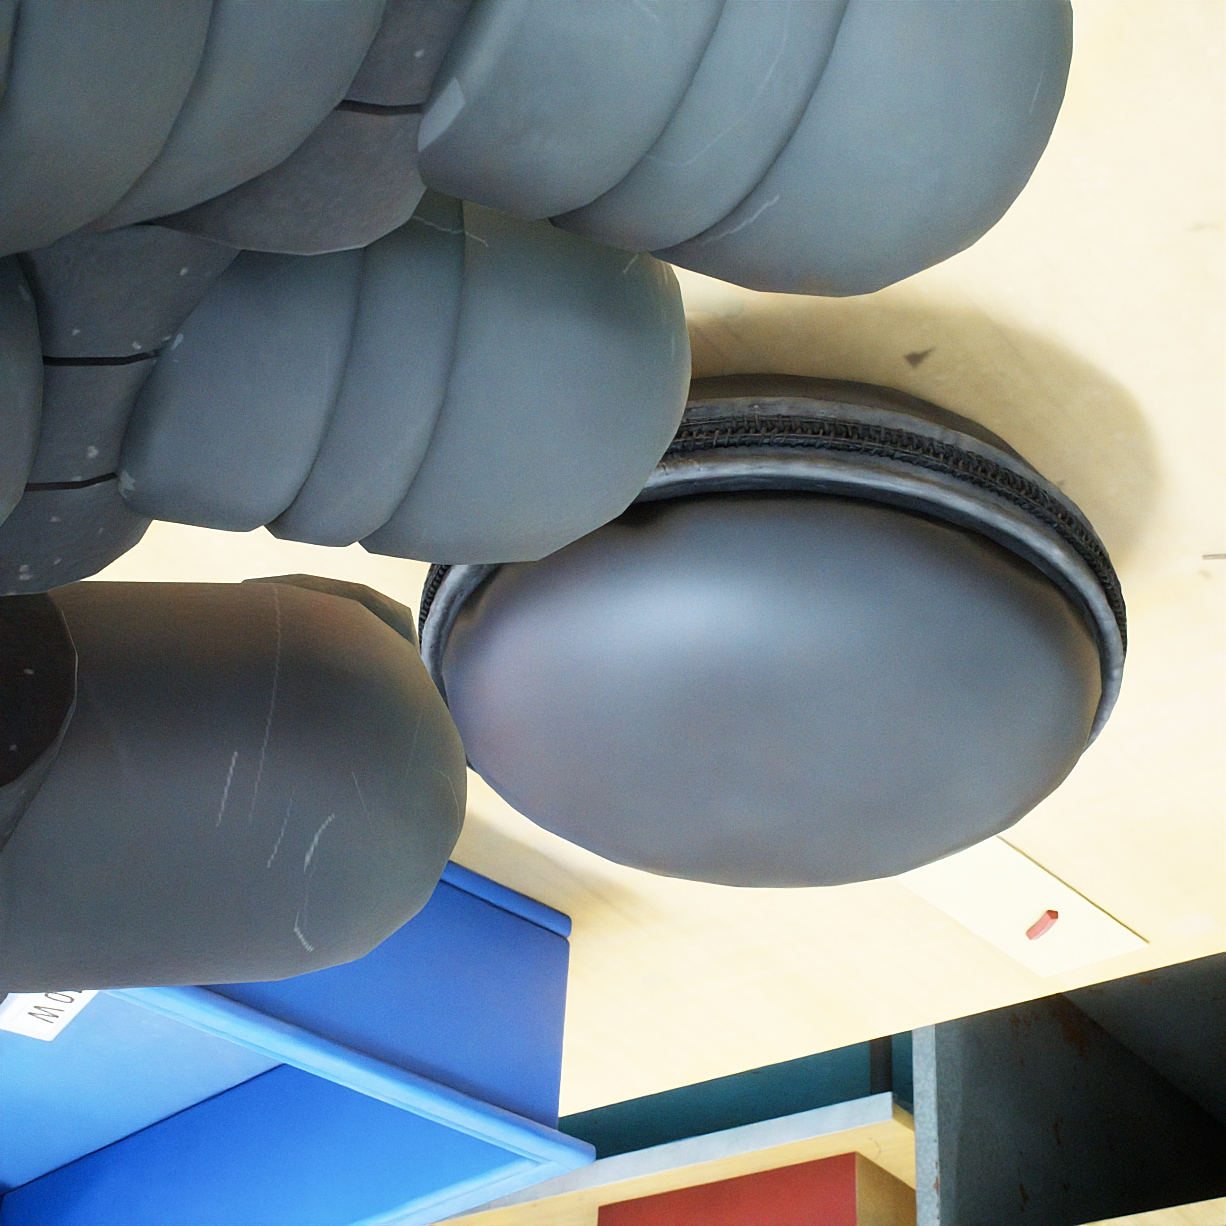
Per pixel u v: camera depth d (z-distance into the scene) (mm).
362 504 91
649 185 73
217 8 58
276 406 87
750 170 73
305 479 90
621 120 71
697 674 241
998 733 248
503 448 90
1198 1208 1597
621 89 70
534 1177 341
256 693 99
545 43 68
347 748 100
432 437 90
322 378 87
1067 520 243
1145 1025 2040
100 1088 414
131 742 96
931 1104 1753
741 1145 2197
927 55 73
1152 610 286
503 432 90
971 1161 1768
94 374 84
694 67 71
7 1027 372
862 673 239
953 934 358
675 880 349
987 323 245
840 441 233
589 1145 337
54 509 88
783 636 236
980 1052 1838
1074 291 241
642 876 348
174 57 56
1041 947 359
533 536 95
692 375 255
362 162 70
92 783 95
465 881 346
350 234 73
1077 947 358
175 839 97
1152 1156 2049
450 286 88
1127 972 365
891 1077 2189
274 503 90
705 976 374
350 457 89
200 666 99
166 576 291
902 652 237
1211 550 275
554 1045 345
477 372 89
